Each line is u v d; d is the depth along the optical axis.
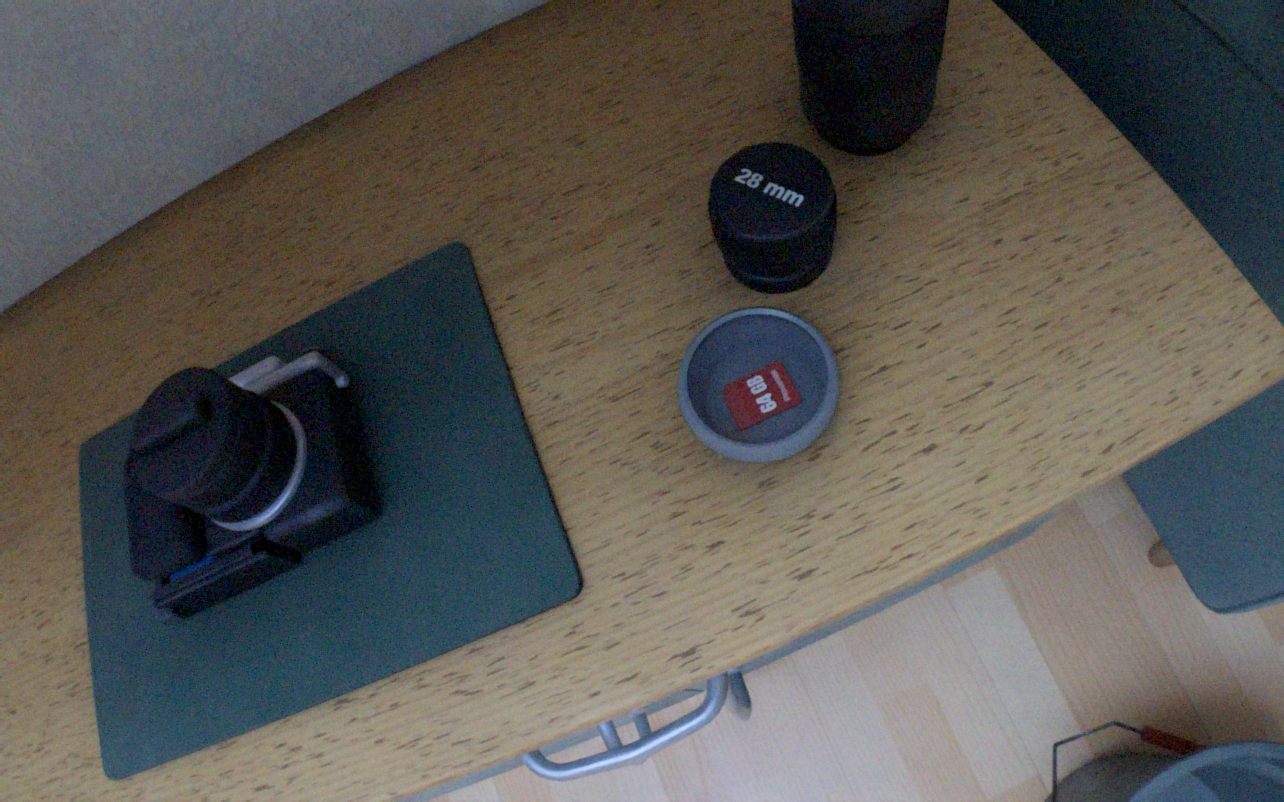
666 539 0.342
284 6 0.436
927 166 0.392
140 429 0.300
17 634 0.394
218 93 0.466
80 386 0.462
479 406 0.383
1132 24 0.422
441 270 0.423
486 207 0.442
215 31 0.429
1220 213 0.419
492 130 0.467
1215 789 0.663
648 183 0.424
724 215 0.345
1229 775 0.602
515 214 0.435
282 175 0.496
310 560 0.368
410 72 0.510
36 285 0.520
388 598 0.351
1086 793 0.630
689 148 0.429
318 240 0.462
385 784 0.320
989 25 0.425
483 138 0.466
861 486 0.333
